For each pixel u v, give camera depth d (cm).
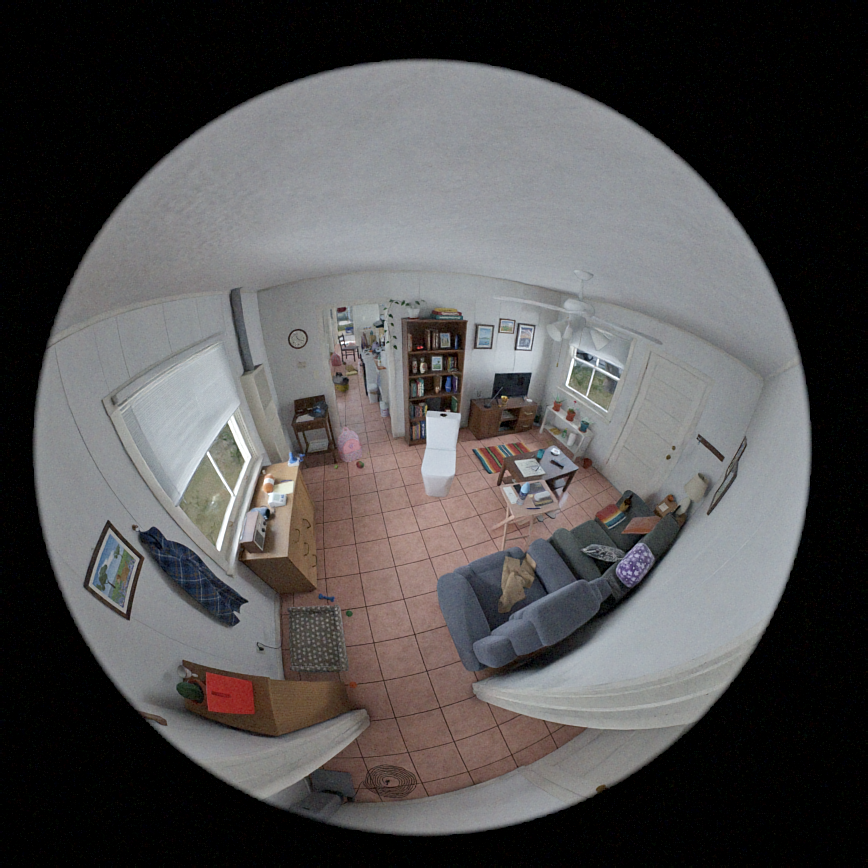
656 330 166.0
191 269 46.4
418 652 139.6
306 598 169.9
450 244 102.2
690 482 139.3
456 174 27.7
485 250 108.2
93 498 22.6
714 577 21.0
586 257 70.5
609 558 126.7
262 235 48.4
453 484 294.4
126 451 45.2
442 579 143.4
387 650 140.1
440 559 211.8
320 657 124.2
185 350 84.6
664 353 164.6
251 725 25.3
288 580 153.7
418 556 214.5
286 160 14.3
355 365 698.7
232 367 158.1
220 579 96.9
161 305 57.7
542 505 180.7
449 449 282.3
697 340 114.8
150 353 58.4
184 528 78.4
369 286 237.0
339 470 312.3
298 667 110.9
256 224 37.7
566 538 161.5
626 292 109.6
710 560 30.5
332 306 237.3
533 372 378.3
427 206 48.9
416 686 115.5
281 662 114.5
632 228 25.8
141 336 48.6
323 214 46.2
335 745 38.5
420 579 194.7
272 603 149.9
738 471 51.8
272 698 40.0
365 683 115.0
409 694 109.6
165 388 71.4
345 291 232.3
